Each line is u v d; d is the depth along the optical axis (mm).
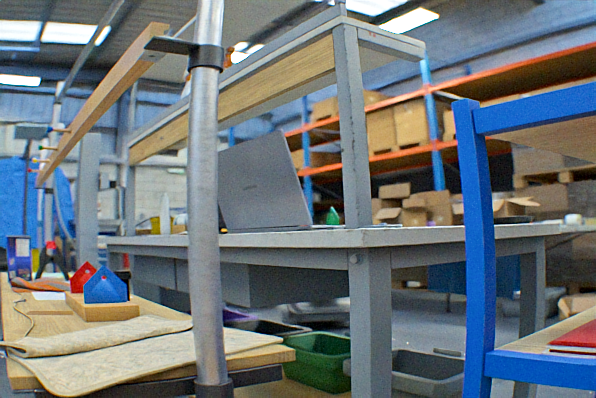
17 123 8348
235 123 1218
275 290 1073
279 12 1077
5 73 7952
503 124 481
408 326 2825
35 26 6999
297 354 1149
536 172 3751
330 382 1086
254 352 480
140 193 9504
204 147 434
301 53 705
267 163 861
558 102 426
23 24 6764
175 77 1529
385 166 7877
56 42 7804
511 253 807
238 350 476
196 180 429
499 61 6629
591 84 395
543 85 5804
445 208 3715
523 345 520
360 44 663
